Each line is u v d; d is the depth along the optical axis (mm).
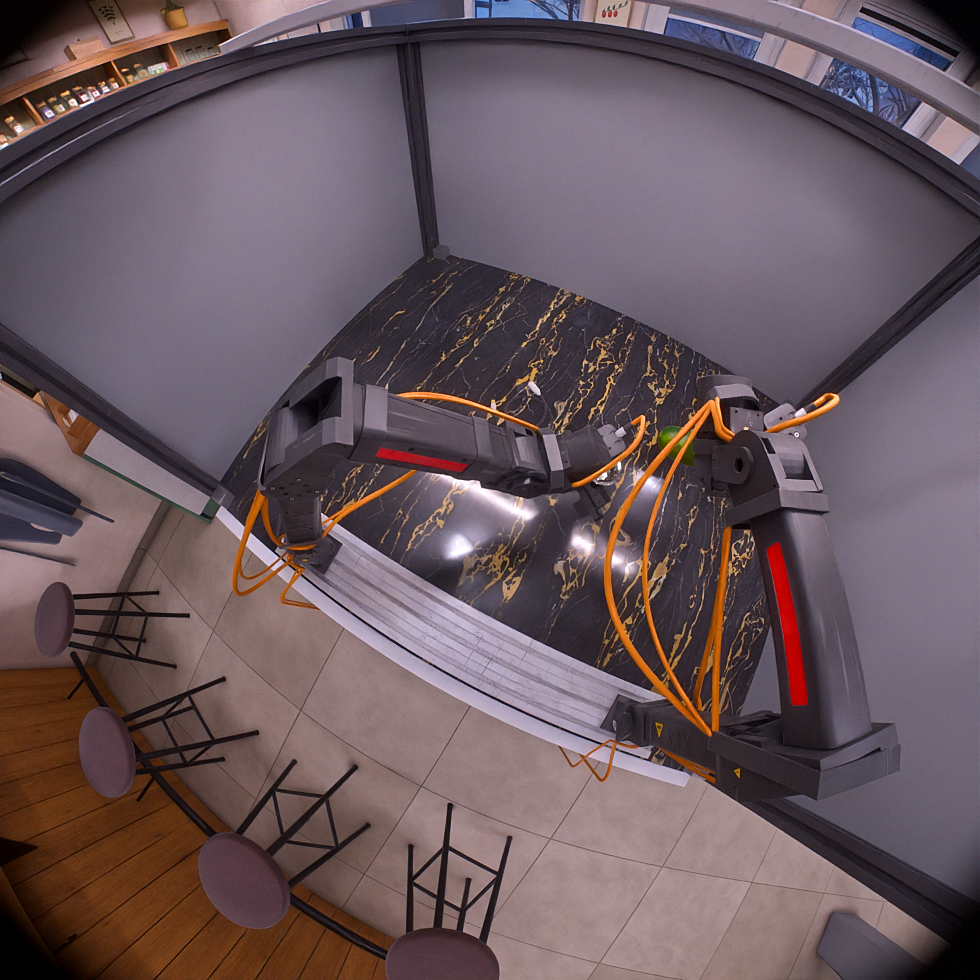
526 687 535
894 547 340
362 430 265
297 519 394
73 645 690
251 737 1100
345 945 635
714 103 325
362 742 1144
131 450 905
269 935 543
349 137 492
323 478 283
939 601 231
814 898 692
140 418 440
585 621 613
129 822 601
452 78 461
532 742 1165
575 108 450
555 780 1096
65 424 663
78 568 980
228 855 461
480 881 895
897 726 213
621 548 664
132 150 210
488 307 900
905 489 348
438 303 907
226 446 688
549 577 644
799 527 192
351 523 677
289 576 636
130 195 243
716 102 322
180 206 317
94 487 999
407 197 769
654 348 860
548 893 865
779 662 182
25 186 129
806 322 574
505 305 904
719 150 394
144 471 994
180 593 1327
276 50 243
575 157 557
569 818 1021
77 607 992
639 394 798
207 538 1441
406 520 681
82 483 933
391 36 351
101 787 468
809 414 223
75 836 426
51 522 750
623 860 918
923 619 245
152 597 1301
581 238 755
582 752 521
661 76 327
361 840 955
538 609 622
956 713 156
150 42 1076
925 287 319
